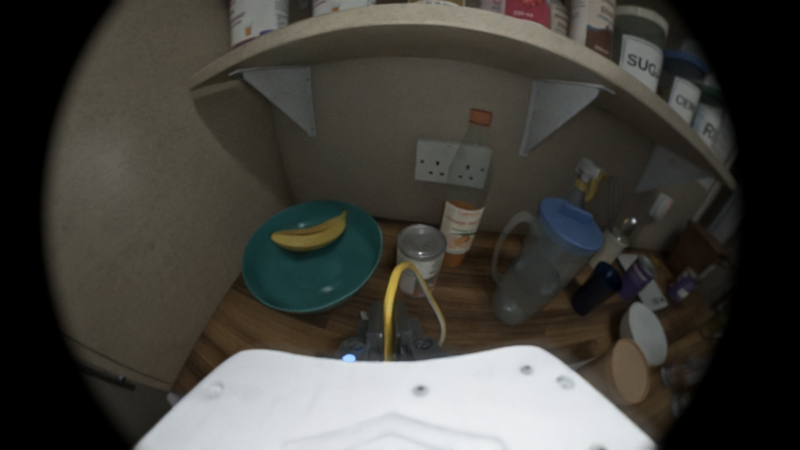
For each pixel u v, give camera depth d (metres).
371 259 0.360
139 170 0.114
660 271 0.253
